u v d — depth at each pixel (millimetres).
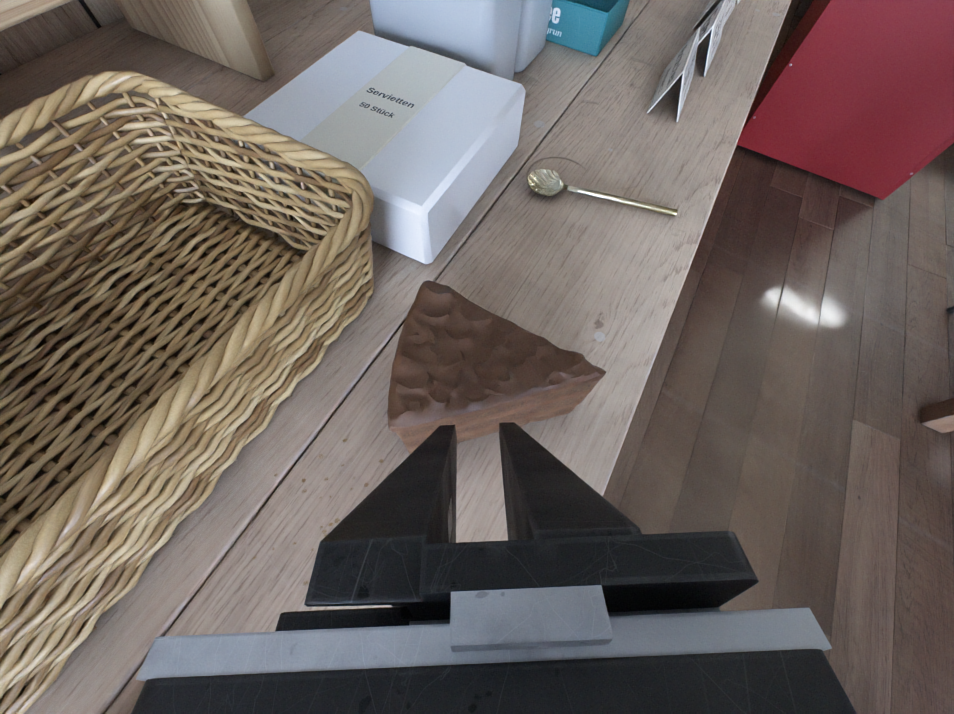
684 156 360
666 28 469
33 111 217
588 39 423
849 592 911
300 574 197
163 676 55
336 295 219
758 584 911
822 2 1367
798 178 1581
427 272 287
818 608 894
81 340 244
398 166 257
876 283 1345
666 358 1176
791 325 1250
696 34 379
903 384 1169
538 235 308
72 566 143
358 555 65
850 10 1204
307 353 222
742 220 1458
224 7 335
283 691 53
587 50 431
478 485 220
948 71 1193
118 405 227
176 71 388
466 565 59
